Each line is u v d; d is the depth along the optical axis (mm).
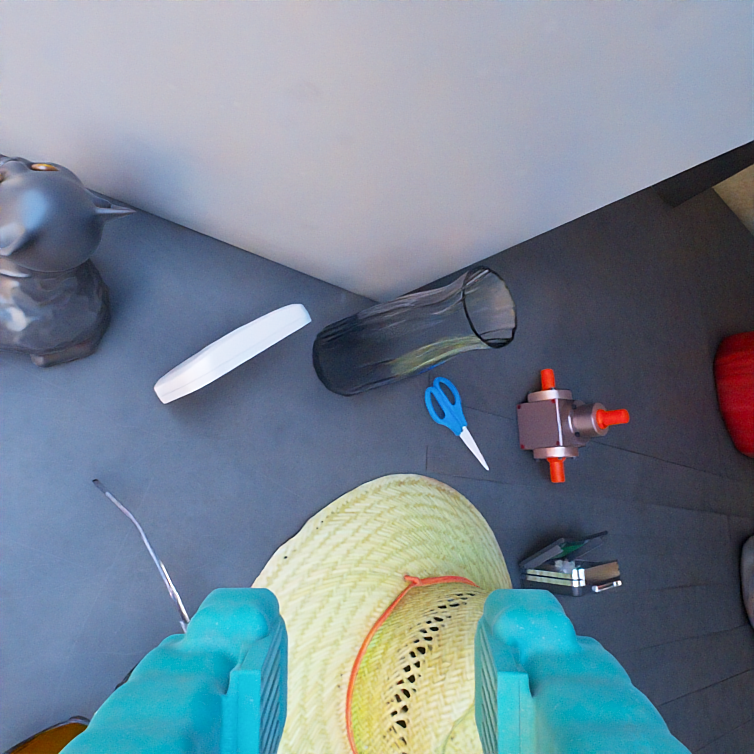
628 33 261
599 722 112
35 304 328
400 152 355
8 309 323
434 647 416
